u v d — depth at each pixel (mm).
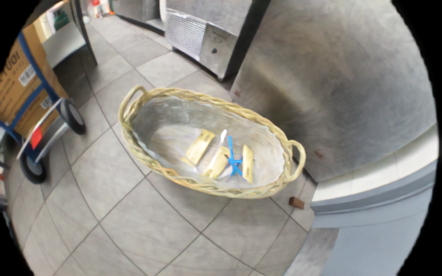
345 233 298
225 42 514
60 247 197
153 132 520
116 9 850
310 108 397
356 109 259
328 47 225
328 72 274
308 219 546
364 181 320
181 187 498
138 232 385
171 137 535
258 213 517
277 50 348
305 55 295
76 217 313
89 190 385
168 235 411
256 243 459
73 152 415
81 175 394
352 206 339
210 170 507
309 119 425
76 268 189
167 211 449
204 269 377
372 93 187
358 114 260
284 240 481
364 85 199
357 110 257
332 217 434
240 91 583
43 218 207
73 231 277
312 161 522
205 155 548
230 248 434
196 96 432
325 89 314
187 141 556
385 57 94
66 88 514
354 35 140
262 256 436
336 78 264
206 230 450
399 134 138
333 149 405
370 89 187
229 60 576
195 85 719
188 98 442
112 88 598
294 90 403
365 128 256
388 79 118
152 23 792
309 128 447
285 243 475
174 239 410
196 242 422
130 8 733
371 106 208
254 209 521
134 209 418
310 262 337
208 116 505
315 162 511
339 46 197
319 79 310
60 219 267
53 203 278
